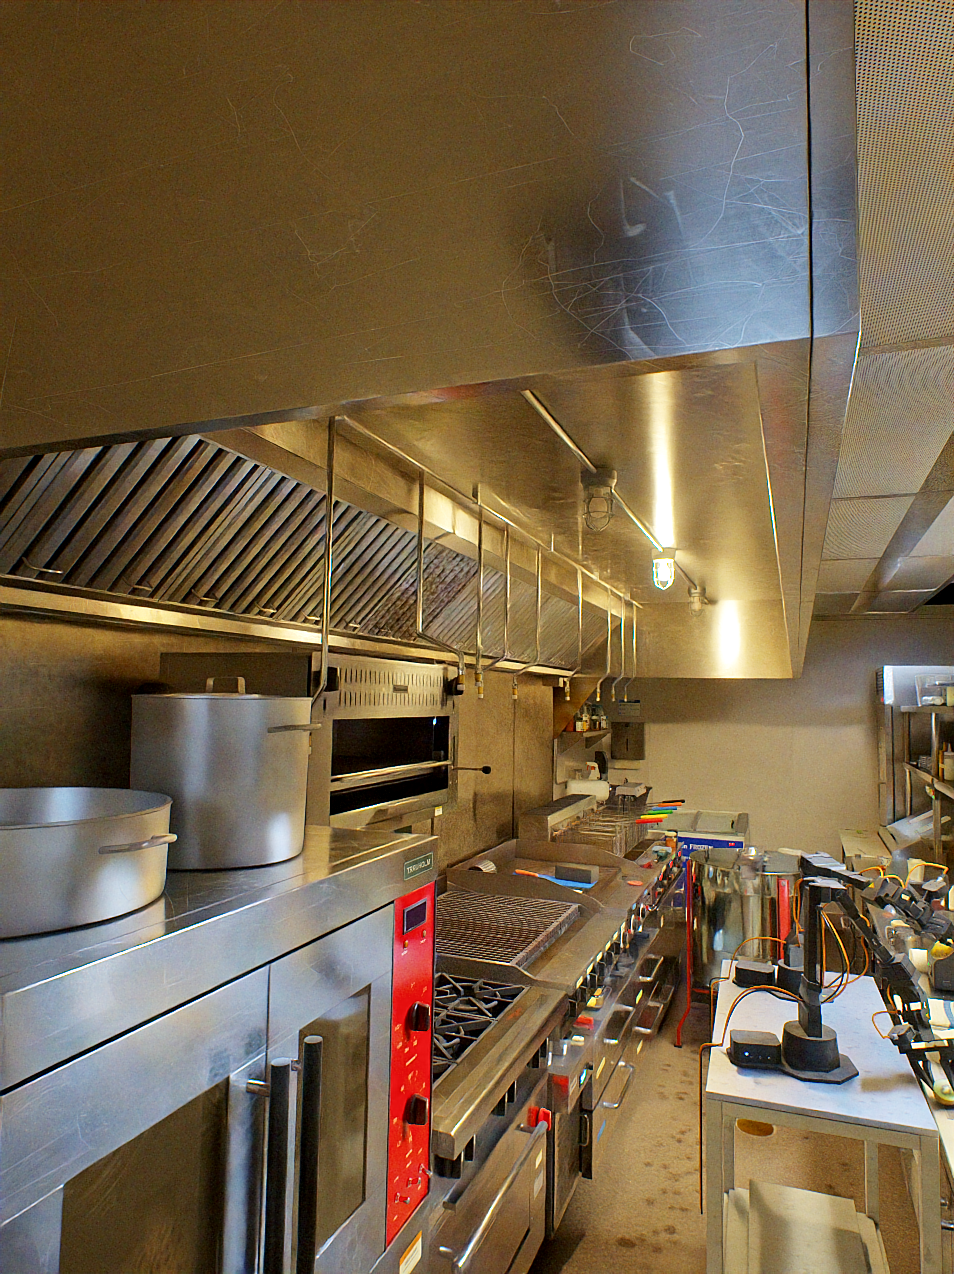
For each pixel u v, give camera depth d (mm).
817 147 395
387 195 483
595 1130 2891
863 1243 2426
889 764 5959
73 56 596
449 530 2861
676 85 422
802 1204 2449
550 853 4495
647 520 3143
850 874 2275
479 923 3188
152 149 558
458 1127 1731
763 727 6949
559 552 3854
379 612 2985
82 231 577
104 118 578
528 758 5379
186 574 2046
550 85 449
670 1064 4090
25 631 1874
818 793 6747
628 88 432
